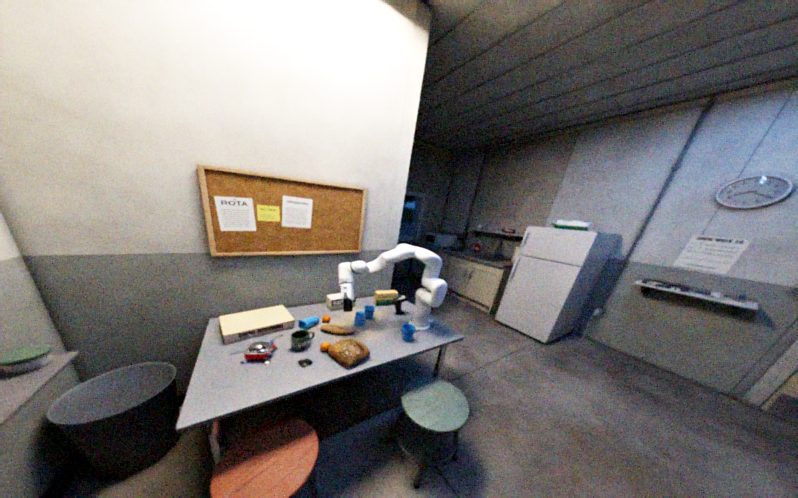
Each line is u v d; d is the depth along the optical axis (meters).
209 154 0.999
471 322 2.724
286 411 1.353
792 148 1.532
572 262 2.070
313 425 1.281
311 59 1.054
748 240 1.691
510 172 3.168
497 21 1.285
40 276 0.884
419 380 1.195
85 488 0.931
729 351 1.797
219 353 0.969
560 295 2.171
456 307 3.140
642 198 2.130
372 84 1.222
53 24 0.708
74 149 0.814
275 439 0.836
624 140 2.201
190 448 1.111
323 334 1.181
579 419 1.475
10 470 0.745
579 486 1.092
